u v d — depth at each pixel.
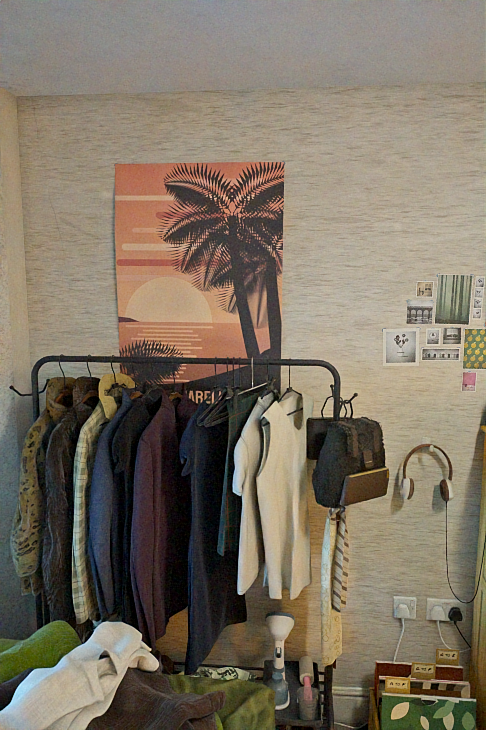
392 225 2.094
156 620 2.030
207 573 2.066
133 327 2.240
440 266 2.098
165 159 2.140
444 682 2.129
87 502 1.983
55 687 1.413
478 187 2.046
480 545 2.179
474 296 2.099
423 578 2.278
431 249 2.093
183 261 2.182
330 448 1.874
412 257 2.104
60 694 1.418
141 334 2.242
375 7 1.438
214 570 2.094
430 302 2.116
